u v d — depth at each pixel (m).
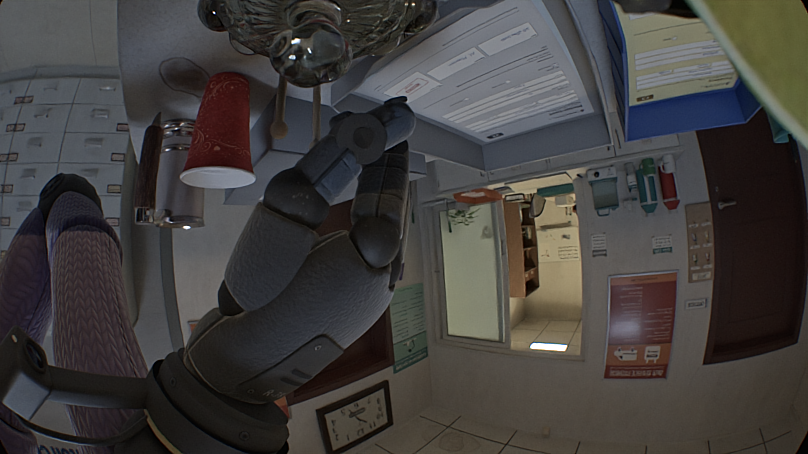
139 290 1.128
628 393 1.302
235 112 0.223
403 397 2.285
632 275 1.403
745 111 0.156
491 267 2.231
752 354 0.582
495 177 1.790
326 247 0.086
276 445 0.073
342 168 0.087
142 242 1.183
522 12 0.171
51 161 0.525
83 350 0.060
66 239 0.092
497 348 2.135
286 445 0.089
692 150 1.079
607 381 1.440
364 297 0.092
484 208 2.282
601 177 1.362
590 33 0.189
